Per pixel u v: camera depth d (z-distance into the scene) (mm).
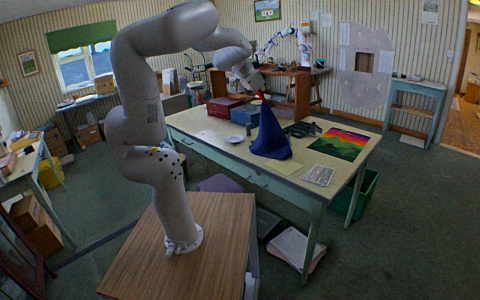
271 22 3669
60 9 2460
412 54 2304
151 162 460
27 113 2649
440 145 2454
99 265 1284
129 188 2098
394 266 1152
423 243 1251
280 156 952
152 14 3622
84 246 1424
